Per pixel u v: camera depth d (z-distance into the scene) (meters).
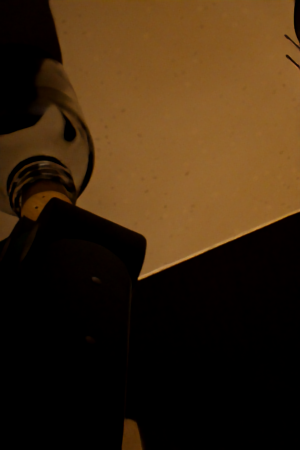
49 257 0.214
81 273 0.209
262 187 0.458
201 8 0.422
